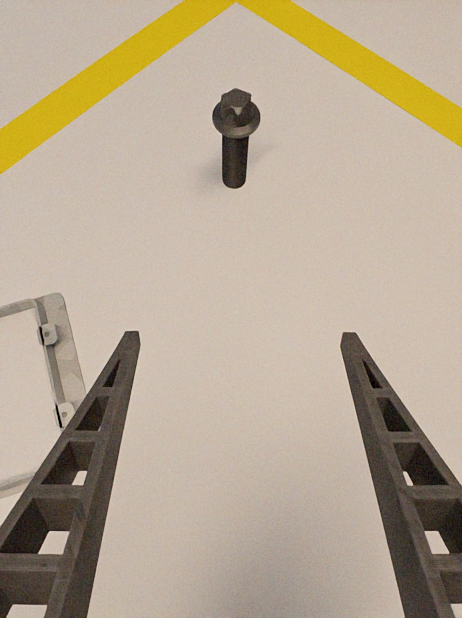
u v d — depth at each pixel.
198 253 0.284
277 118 0.322
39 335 0.250
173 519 0.232
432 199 0.302
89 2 0.358
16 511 0.086
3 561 0.078
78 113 0.320
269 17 0.356
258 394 0.255
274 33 0.351
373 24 0.357
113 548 0.227
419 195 0.303
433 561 0.079
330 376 0.260
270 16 0.357
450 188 0.305
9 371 0.256
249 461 0.243
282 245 0.288
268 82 0.333
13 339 0.263
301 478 0.241
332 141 0.316
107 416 0.107
